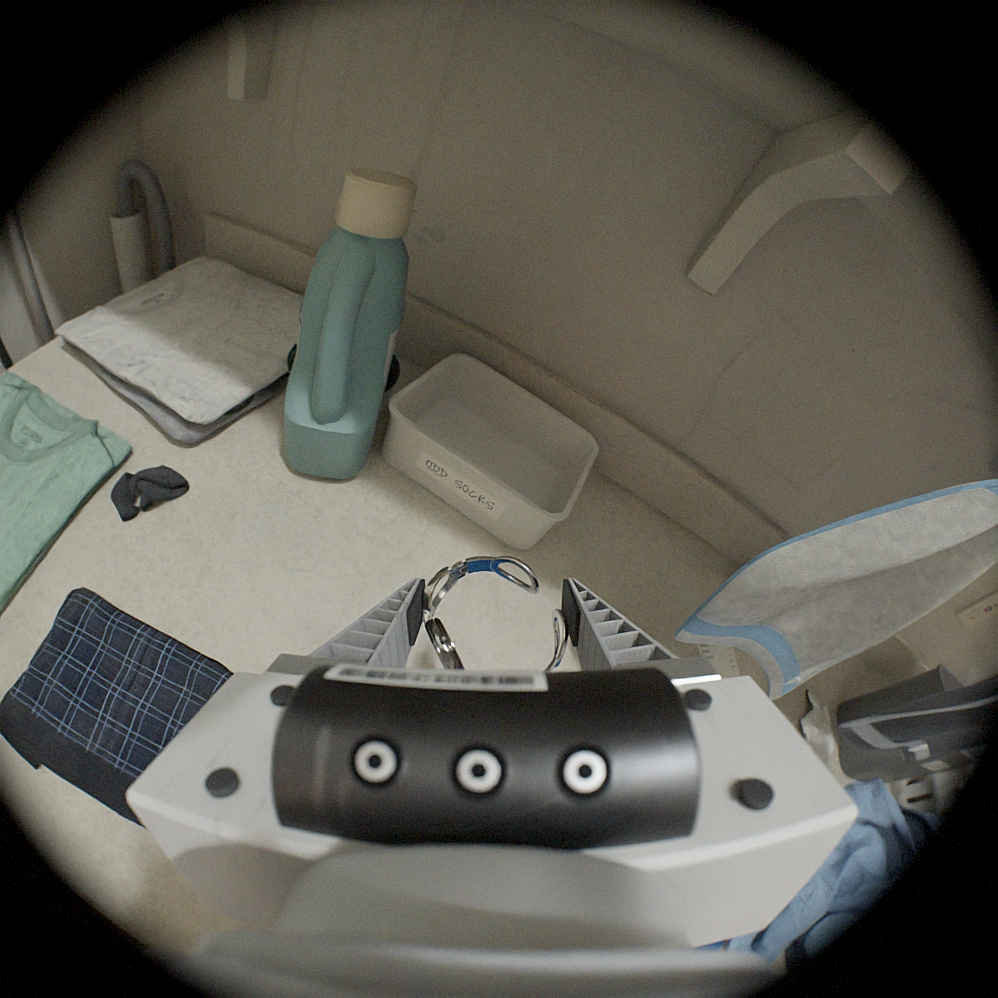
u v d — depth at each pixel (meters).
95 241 0.453
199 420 0.336
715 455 0.487
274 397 0.434
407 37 0.260
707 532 0.552
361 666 0.067
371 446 0.444
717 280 0.317
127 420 0.345
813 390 0.372
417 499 0.426
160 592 0.280
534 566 0.431
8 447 0.259
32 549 0.228
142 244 0.481
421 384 0.423
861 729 0.280
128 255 0.472
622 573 0.471
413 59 0.278
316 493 0.387
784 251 0.295
